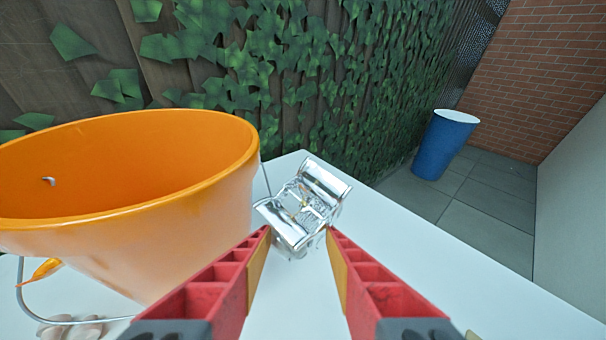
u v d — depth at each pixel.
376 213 0.534
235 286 0.062
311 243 0.131
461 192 1.976
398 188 1.955
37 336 0.264
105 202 0.286
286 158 0.752
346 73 0.895
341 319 0.320
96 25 0.355
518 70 2.432
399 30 1.012
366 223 0.501
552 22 2.137
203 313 0.060
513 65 2.449
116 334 0.284
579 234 1.110
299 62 0.675
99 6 0.349
